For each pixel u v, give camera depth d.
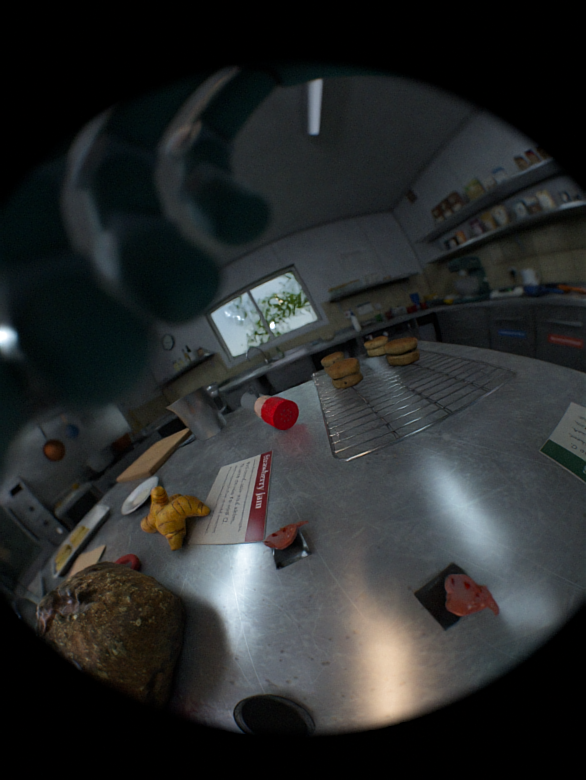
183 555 0.107
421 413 0.177
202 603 0.057
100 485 0.716
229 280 1.746
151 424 2.014
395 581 0.051
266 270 1.694
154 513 0.138
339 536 0.096
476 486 0.073
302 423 0.295
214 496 0.190
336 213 1.211
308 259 1.620
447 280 1.256
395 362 0.288
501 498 0.053
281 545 0.088
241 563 0.094
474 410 0.131
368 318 1.881
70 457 0.782
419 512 0.085
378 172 0.540
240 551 0.106
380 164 0.436
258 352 2.129
